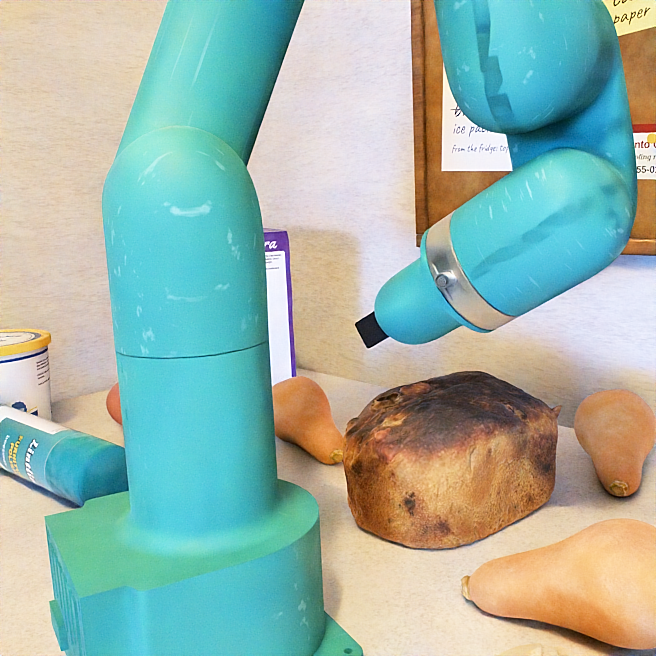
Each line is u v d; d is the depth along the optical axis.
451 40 0.408
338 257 1.102
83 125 1.037
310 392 0.739
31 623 0.462
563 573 0.406
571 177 0.407
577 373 0.847
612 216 0.409
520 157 0.494
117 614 0.351
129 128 0.473
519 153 0.493
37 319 1.022
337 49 1.038
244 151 0.492
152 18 1.088
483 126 0.422
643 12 0.723
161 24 0.476
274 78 0.497
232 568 0.365
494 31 0.389
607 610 0.386
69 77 1.017
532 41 0.385
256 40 0.477
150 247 0.354
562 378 0.862
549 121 0.418
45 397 0.806
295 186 1.146
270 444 0.404
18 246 0.995
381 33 0.977
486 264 0.437
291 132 1.134
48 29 0.992
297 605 0.393
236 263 0.368
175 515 0.381
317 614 0.413
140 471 0.386
